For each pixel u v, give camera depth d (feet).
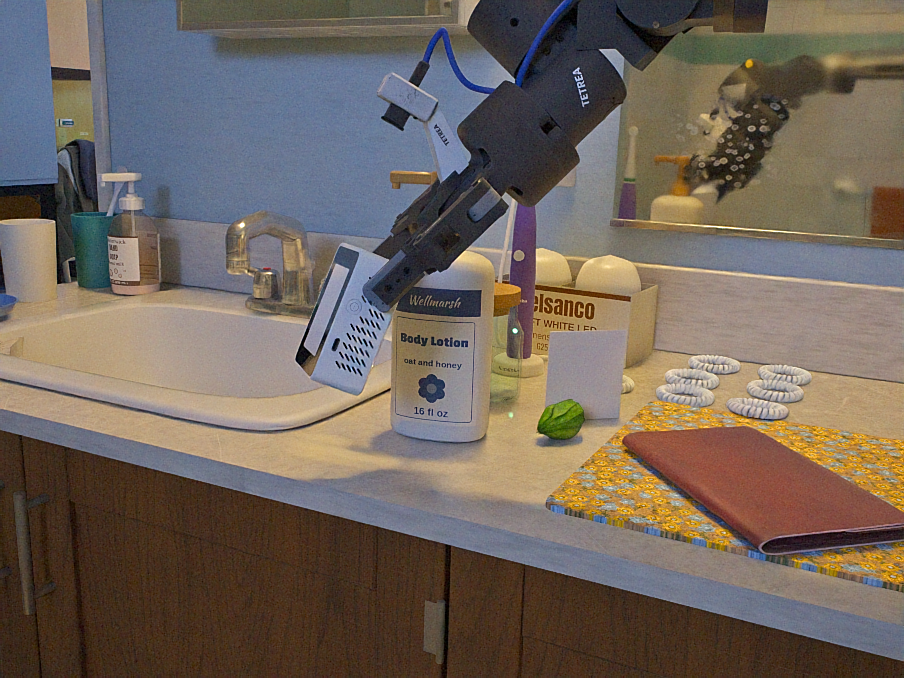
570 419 2.402
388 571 2.130
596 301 3.207
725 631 1.782
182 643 2.539
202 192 4.430
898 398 2.942
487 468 2.225
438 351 2.328
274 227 3.486
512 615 1.998
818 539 1.813
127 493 2.488
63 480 2.598
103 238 4.337
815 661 1.713
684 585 1.731
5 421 2.561
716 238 3.366
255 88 4.169
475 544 1.928
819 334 3.210
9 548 2.776
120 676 2.691
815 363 3.235
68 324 3.575
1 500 2.748
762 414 2.618
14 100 12.610
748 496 1.955
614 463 2.248
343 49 3.921
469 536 1.931
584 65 1.902
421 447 2.356
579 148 3.535
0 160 12.531
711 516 1.954
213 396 2.603
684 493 2.074
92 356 3.679
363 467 2.206
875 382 3.128
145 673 2.637
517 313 3.044
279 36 3.979
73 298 4.120
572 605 1.926
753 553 1.795
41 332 3.464
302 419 2.467
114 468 2.492
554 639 1.963
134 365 3.838
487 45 1.991
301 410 2.500
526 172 1.903
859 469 2.260
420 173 2.316
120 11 4.440
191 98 4.347
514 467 2.238
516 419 2.607
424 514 1.972
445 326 2.309
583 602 1.913
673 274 3.403
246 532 2.314
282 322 3.647
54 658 2.782
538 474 2.197
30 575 2.613
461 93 3.713
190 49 4.293
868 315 3.126
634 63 1.890
